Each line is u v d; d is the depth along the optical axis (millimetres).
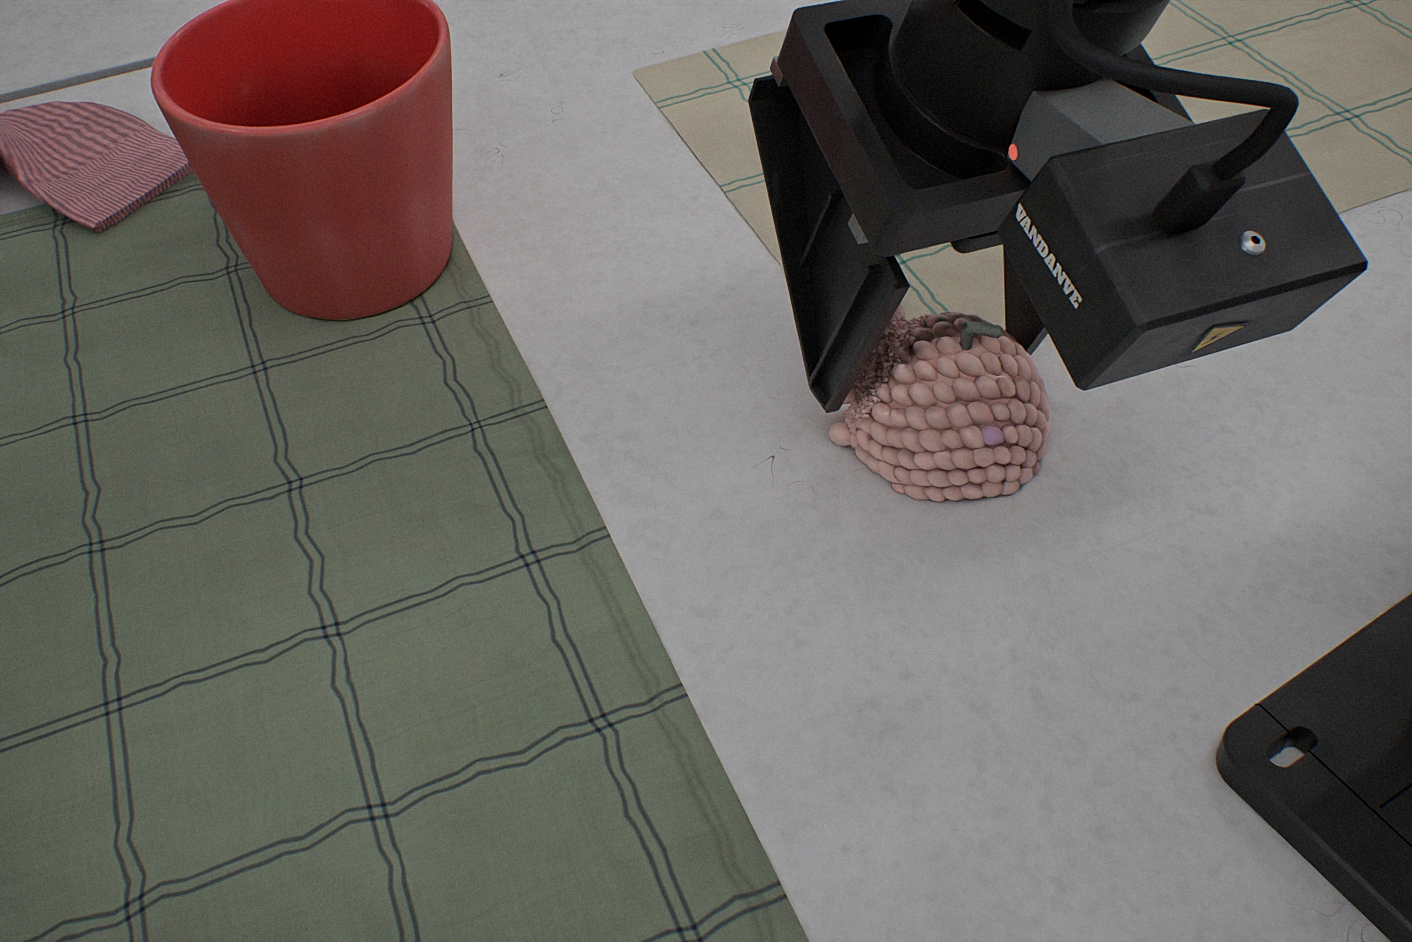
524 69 644
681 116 603
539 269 529
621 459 451
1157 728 365
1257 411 450
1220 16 641
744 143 585
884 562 412
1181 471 432
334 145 441
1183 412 451
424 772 367
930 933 327
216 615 411
